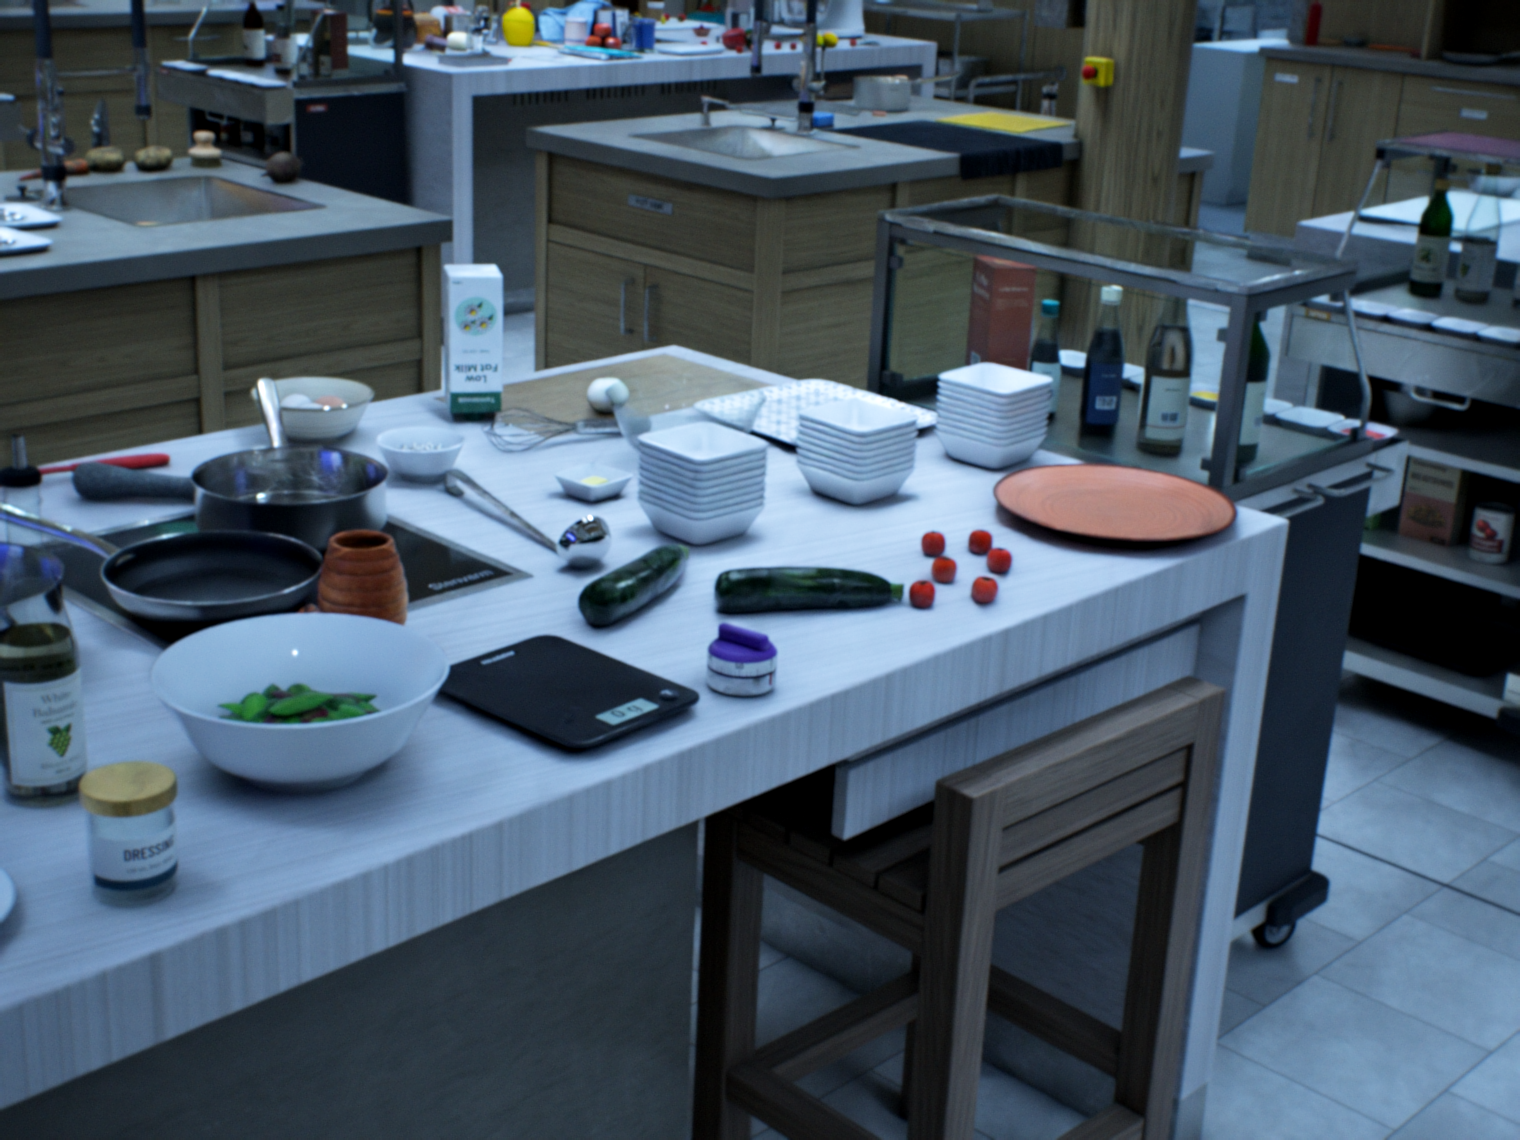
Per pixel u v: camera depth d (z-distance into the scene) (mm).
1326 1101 2996
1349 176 8664
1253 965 3350
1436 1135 2931
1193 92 10518
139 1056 1861
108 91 8212
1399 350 3932
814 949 3261
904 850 2293
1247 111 10436
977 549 2390
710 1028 2510
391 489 2529
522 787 1768
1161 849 2466
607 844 1816
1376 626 4401
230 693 1825
